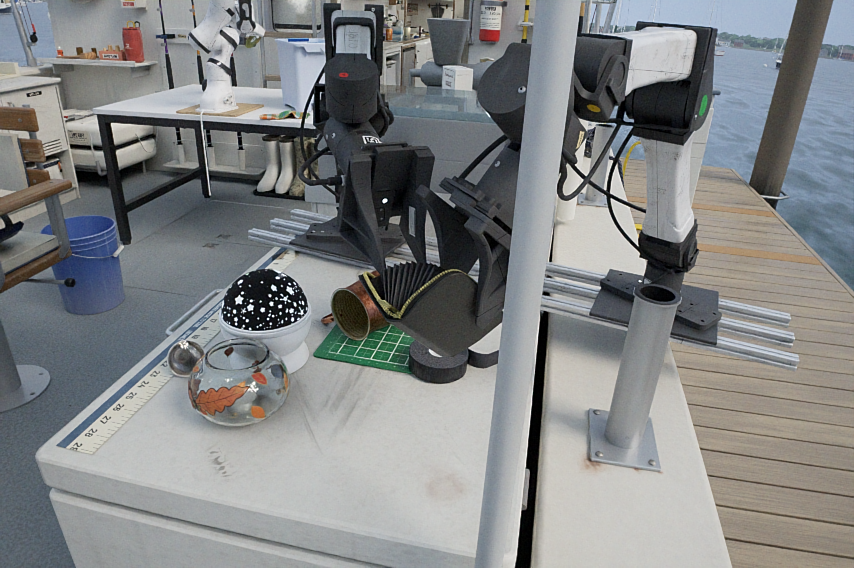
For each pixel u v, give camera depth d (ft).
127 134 13.478
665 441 2.628
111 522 2.171
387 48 17.057
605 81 1.681
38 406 6.503
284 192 13.478
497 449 1.435
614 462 2.472
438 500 2.016
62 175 12.781
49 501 5.297
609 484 2.379
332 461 2.163
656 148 2.537
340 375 2.654
